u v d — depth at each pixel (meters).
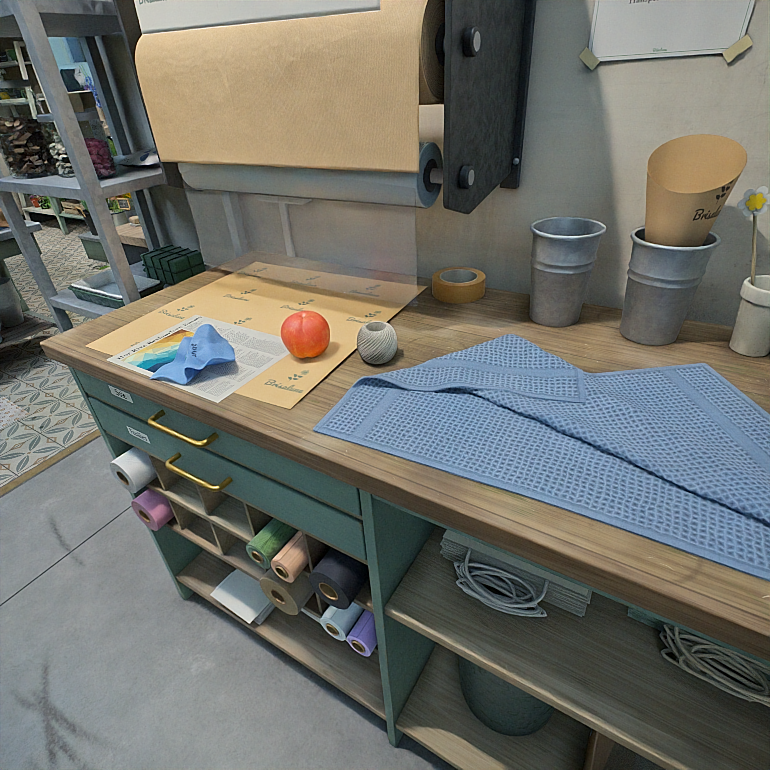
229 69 0.790
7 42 4.878
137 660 1.320
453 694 1.089
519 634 0.754
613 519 0.506
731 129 0.741
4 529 1.750
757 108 0.714
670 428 0.610
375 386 0.745
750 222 0.785
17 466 2.042
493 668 0.717
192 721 1.186
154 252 1.440
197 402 0.745
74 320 3.298
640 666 0.703
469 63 0.670
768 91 0.699
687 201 0.668
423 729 1.036
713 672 0.660
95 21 1.029
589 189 0.885
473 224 1.036
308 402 0.726
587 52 0.784
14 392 2.551
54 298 1.383
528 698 0.891
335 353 0.841
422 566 0.867
